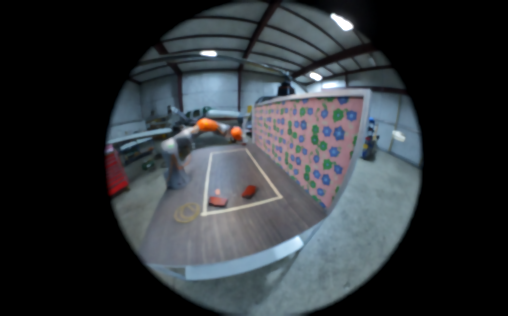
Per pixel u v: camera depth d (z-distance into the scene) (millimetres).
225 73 8204
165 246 311
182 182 811
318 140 654
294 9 1750
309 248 928
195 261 303
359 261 592
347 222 1161
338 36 2744
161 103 6672
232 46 4716
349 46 3169
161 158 3137
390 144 4649
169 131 2994
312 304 343
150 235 323
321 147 639
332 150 559
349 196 1674
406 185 1539
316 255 830
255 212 643
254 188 838
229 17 2192
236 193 805
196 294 374
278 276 664
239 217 598
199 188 816
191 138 818
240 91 9654
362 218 1148
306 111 705
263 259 704
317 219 571
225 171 1109
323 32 2784
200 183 882
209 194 765
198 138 6181
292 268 733
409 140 3119
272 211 654
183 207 587
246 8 1776
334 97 464
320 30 2703
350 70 5912
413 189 1273
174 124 2997
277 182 959
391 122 4252
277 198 768
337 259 719
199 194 749
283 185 918
